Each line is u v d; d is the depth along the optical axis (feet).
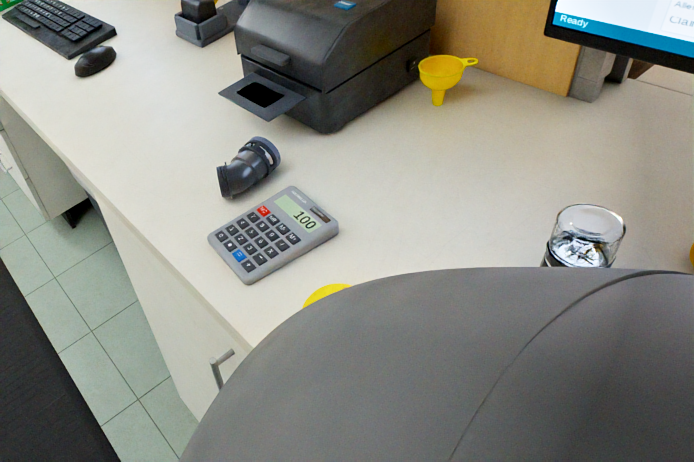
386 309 0.381
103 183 3.022
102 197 3.027
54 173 6.787
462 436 0.249
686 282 0.285
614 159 2.301
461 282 0.369
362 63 2.681
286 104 2.774
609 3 1.884
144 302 3.813
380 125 2.813
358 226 2.374
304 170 2.709
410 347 0.321
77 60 4.197
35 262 7.061
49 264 6.972
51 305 6.467
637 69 6.942
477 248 2.152
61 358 5.890
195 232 2.584
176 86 3.573
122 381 5.511
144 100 3.544
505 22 2.693
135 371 5.558
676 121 2.367
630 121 2.430
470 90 2.840
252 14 2.945
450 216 2.294
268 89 2.898
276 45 2.776
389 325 0.356
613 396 0.224
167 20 4.321
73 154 3.296
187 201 2.752
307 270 2.272
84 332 6.066
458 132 2.640
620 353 0.240
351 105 2.790
